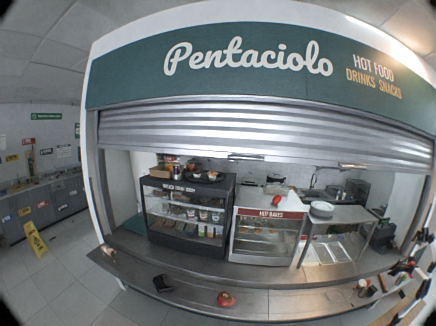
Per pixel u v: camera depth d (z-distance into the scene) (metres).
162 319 0.982
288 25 0.554
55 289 0.679
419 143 0.527
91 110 0.925
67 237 1.707
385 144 0.623
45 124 1.919
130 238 1.180
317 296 0.668
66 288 0.813
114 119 0.975
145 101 0.799
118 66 0.770
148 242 1.181
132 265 0.925
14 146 1.148
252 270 0.962
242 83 0.654
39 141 1.811
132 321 0.843
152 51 0.711
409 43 0.295
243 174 3.006
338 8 0.442
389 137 0.616
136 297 1.184
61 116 2.330
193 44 0.664
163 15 0.675
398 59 0.409
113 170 1.278
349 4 0.366
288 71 0.603
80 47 0.802
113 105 0.840
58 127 2.297
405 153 0.573
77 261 1.341
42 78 0.967
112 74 0.787
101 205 1.115
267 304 0.689
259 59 0.619
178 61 0.693
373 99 0.519
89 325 0.534
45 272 0.793
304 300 0.665
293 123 0.749
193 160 2.830
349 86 0.545
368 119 0.653
